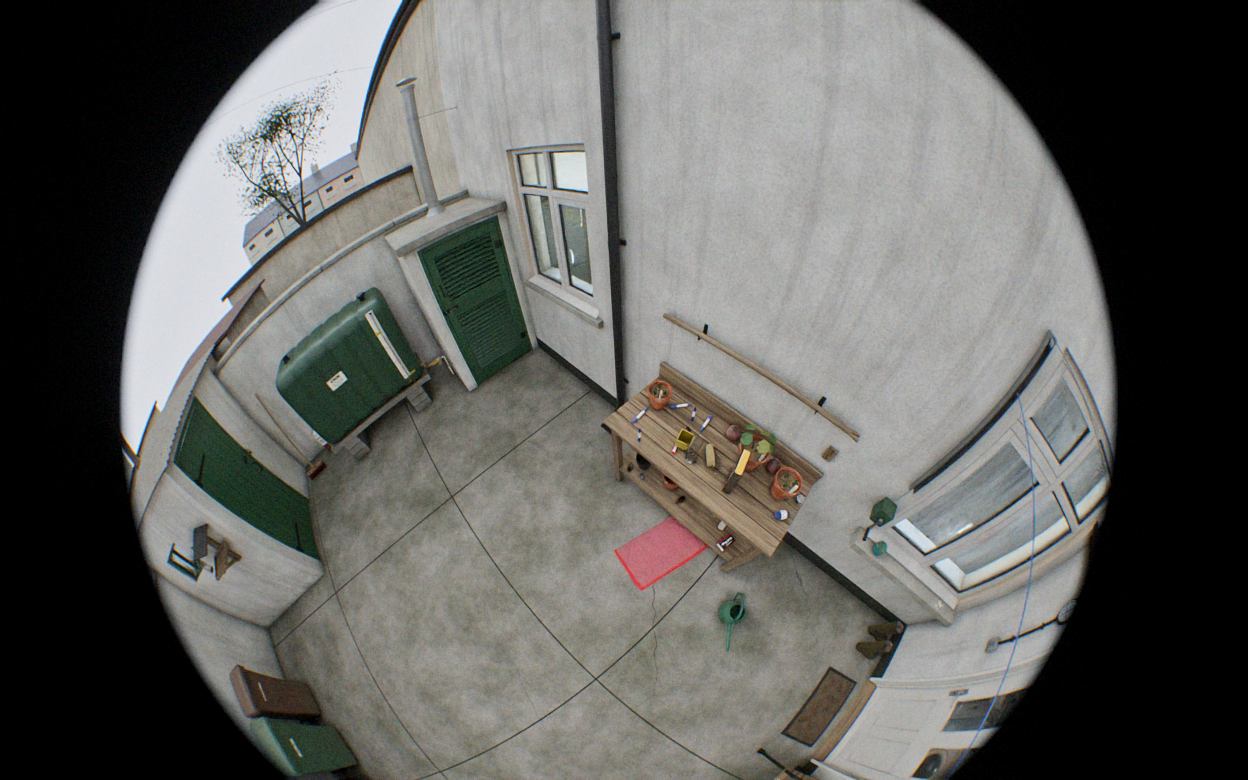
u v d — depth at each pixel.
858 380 1.046
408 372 2.684
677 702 1.412
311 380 1.838
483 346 3.070
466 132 1.924
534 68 1.048
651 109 0.933
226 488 0.922
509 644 1.699
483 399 3.169
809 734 1.009
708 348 1.659
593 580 2.038
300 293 1.781
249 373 1.542
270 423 1.957
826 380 1.182
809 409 1.343
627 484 2.531
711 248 1.252
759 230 1.025
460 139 2.064
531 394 3.187
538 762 1.060
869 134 0.462
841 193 0.685
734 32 0.452
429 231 1.925
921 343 0.733
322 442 2.589
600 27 0.625
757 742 1.084
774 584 1.910
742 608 1.612
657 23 0.554
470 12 0.733
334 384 2.063
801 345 1.195
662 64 0.724
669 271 1.526
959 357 0.610
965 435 0.678
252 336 1.450
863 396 1.059
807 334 1.140
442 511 2.364
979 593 0.656
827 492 1.511
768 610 1.787
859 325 0.923
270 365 1.766
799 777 0.539
